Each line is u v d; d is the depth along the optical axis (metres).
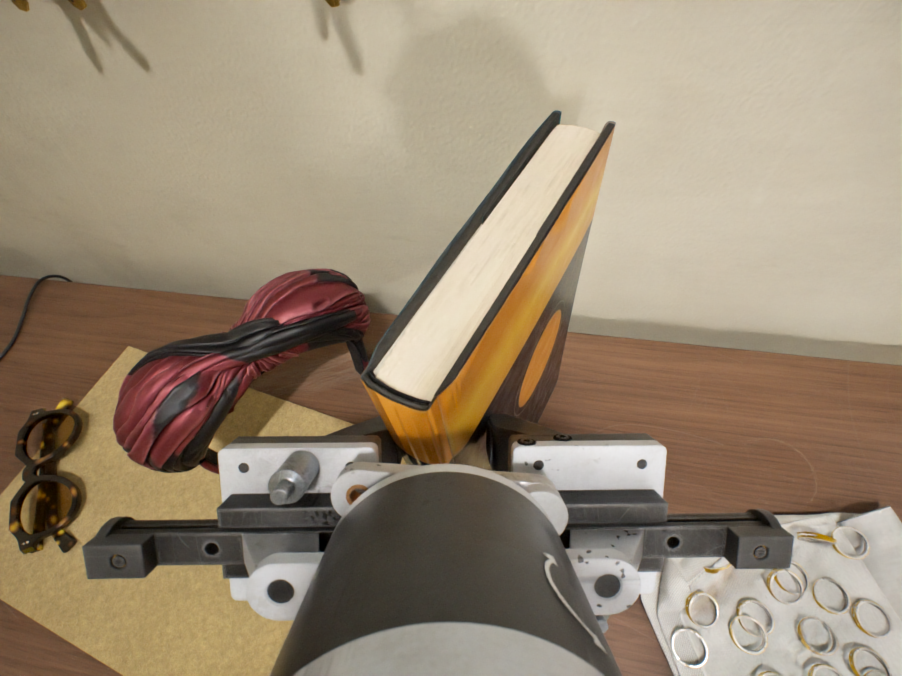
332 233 0.405
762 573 0.291
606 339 0.408
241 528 0.113
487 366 0.156
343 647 0.051
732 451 0.344
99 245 0.497
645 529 0.114
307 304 0.287
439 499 0.081
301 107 0.301
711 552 0.116
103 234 0.476
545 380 0.313
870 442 0.338
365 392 0.404
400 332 0.144
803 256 0.328
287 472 0.106
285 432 0.387
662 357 0.393
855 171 0.267
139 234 0.464
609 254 0.363
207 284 0.525
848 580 0.285
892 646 0.266
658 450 0.121
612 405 0.374
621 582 0.098
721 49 0.227
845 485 0.324
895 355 0.402
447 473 0.092
